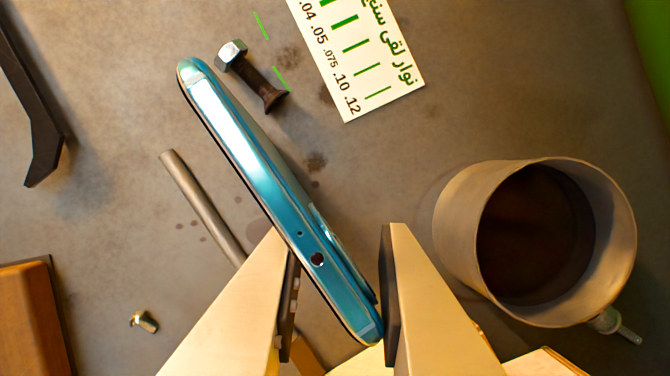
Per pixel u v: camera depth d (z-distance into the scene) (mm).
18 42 229
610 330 250
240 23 239
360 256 249
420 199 251
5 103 229
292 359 239
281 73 242
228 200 241
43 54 230
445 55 250
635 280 265
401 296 91
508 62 254
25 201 231
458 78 251
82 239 235
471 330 84
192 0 236
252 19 239
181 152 238
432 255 253
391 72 246
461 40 251
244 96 240
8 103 229
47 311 222
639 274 265
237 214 242
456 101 251
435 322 86
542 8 255
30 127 230
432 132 251
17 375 211
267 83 230
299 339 239
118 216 236
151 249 238
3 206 230
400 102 248
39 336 213
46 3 229
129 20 233
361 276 98
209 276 241
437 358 78
